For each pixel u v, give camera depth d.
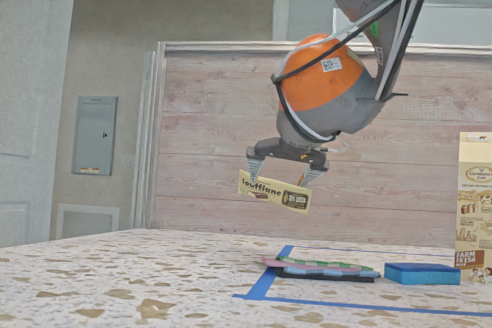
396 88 1.443
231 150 1.518
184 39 4.318
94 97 4.401
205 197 1.520
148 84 3.771
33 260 0.763
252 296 0.605
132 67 4.387
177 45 1.558
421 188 1.404
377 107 0.750
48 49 2.338
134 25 4.422
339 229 1.438
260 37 4.190
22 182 2.198
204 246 1.127
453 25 2.094
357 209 1.433
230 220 1.500
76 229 4.350
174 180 1.544
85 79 4.465
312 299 0.607
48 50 2.339
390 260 1.041
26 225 2.253
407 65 1.442
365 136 1.447
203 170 1.529
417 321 0.512
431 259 1.089
